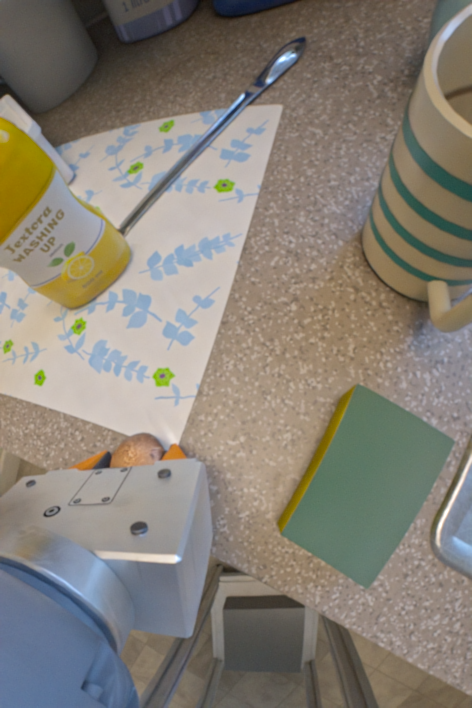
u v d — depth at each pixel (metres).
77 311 0.213
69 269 0.160
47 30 0.093
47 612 0.061
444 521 0.102
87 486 0.134
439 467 0.086
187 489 0.105
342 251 0.106
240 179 0.121
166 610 0.094
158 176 0.149
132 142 0.148
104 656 0.067
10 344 0.257
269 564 0.172
